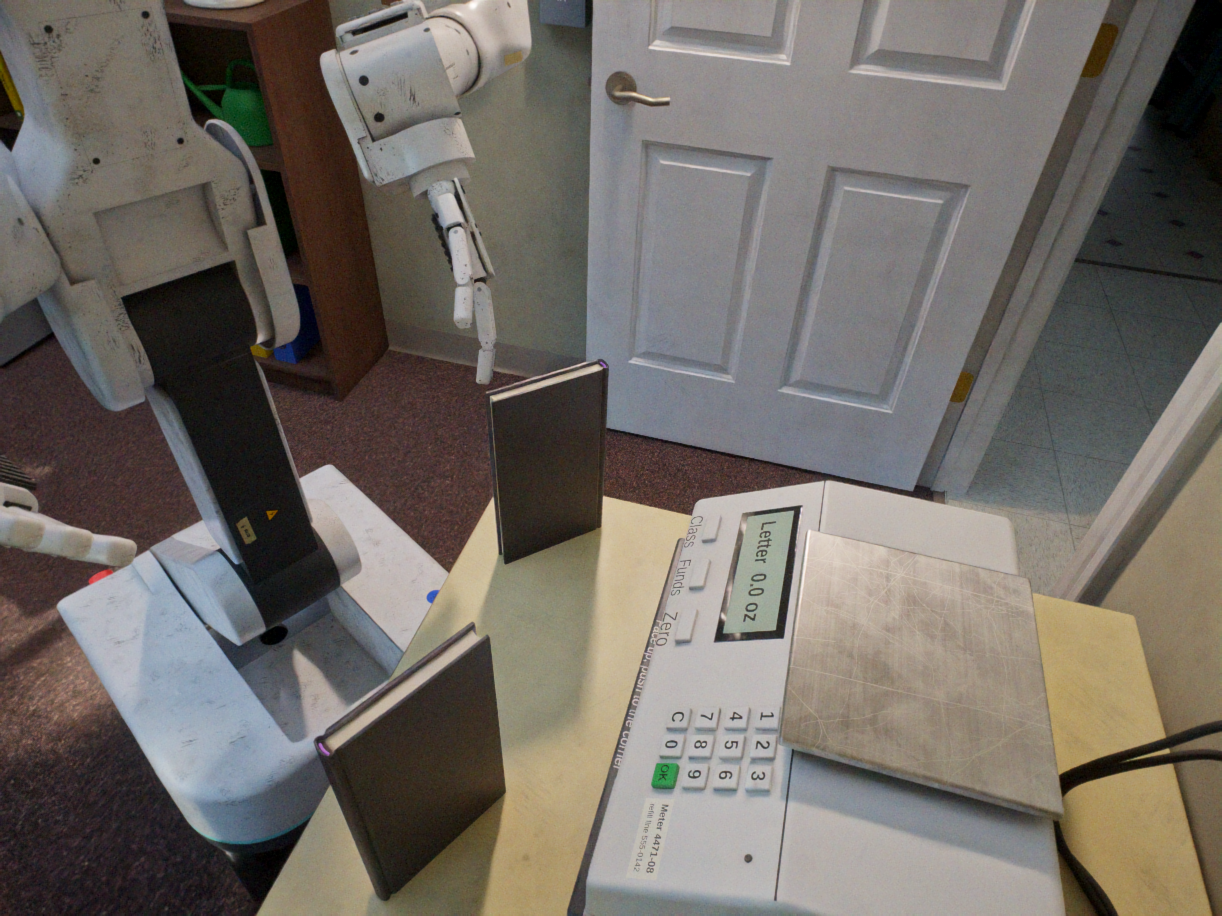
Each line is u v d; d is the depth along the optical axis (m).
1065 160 1.561
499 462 0.690
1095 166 1.553
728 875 0.447
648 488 2.110
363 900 0.551
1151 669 0.798
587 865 0.541
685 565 0.666
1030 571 1.940
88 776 1.483
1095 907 0.558
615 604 0.748
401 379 2.430
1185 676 0.738
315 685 1.396
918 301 1.787
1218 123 3.930
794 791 0.470
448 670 0.462
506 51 0.888
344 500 1.510
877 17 1.462
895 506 0.651
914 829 0.455
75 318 0.754
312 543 1.112
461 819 0.574
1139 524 0.872
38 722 1.559
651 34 1.582
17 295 0.672
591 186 1.817
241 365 0.922
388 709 0.439
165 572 1.398
